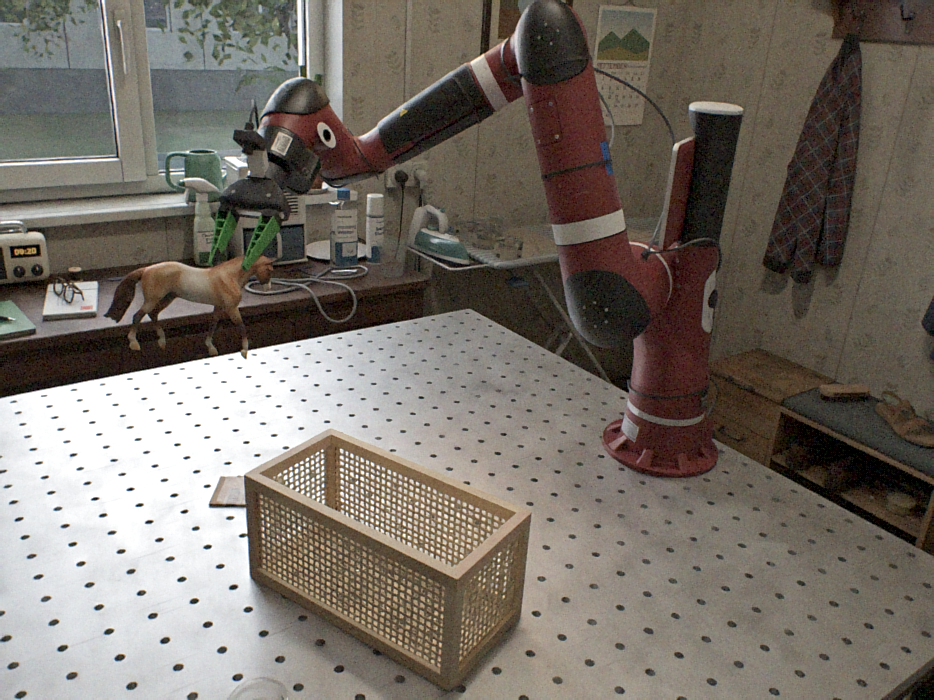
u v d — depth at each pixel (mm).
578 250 1172
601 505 1301
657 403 1388
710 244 1302
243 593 1062
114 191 2285
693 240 1260
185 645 972
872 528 1285
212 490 1277
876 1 2489
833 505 1340
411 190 2694
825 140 2587
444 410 1576
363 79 2460
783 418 2710
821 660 1009
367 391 1633
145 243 2265
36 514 1193
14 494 1237
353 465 1144
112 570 1089
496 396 1646
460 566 887
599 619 1055
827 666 1000
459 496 1036
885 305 2651
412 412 1561
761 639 1038
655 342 1377
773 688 964
